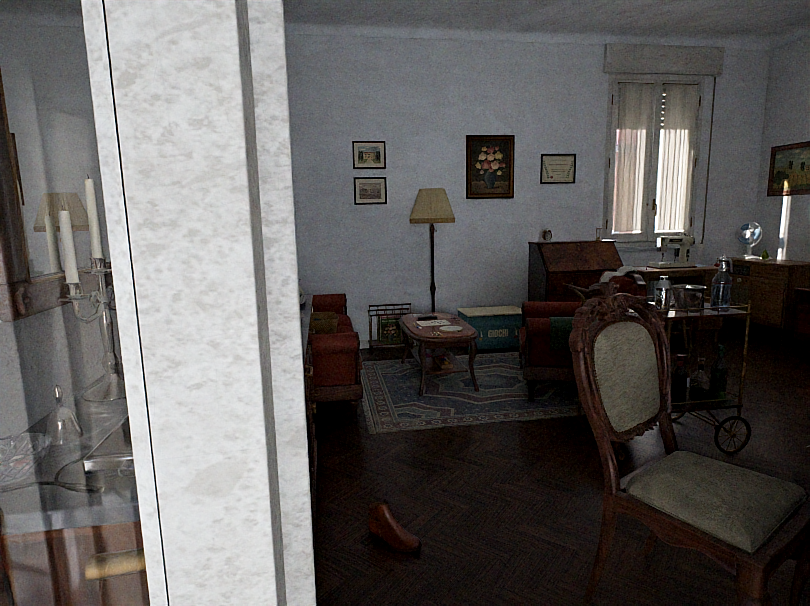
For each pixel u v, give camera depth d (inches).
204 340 10.85
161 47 9.85
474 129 199.02
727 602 68.09
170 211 10.34
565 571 74.64
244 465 11.43
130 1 9.64
